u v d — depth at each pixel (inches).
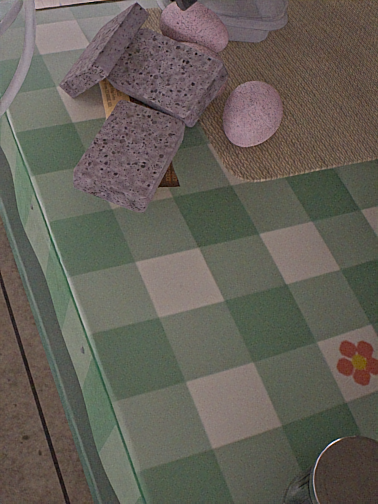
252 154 26.78
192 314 22.48
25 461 49.67
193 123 25.86
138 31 27.82
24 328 56.60
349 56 31.10
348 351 21.41
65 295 23.87
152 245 24.23
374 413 19.98
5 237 62.28
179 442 19.78
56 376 34.95
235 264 23.67
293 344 21.67
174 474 19.17
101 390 21.39
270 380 20.91
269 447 19.53
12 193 42.15
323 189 25.81
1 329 56.57
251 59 30.62
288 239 24.31
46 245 25.38
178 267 23.64
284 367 21.17
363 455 16.04
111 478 21.46
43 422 51.69
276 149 26.97
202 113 25.92
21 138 27.52
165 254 23.98
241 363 21.32
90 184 24.46
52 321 36.70
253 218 24.93
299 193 25.68
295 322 22.17
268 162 26.52
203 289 23.07
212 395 20.68
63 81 28.48
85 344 22.39
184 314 22.49
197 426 20.07
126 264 23.75
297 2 33.96
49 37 31.68
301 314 22.36
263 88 25.71
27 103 28.80
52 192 25.76
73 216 25.06
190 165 26.57
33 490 48.28
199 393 20.74
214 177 26.18
